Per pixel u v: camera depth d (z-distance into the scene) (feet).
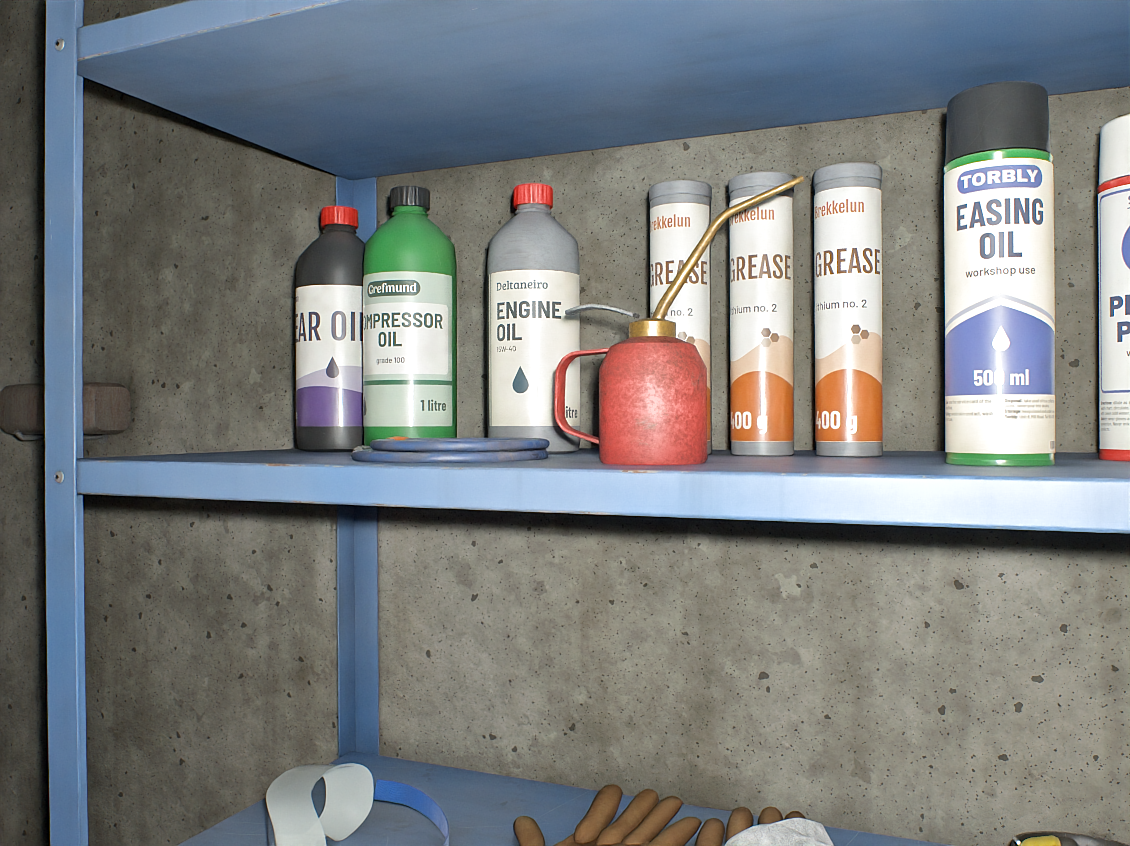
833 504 1.682
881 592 2.955
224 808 4.002
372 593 3.683
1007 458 1.901
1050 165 1.925
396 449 2.265
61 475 2.420
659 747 3.242
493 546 3.490
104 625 4.274
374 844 2.851
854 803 2.988
